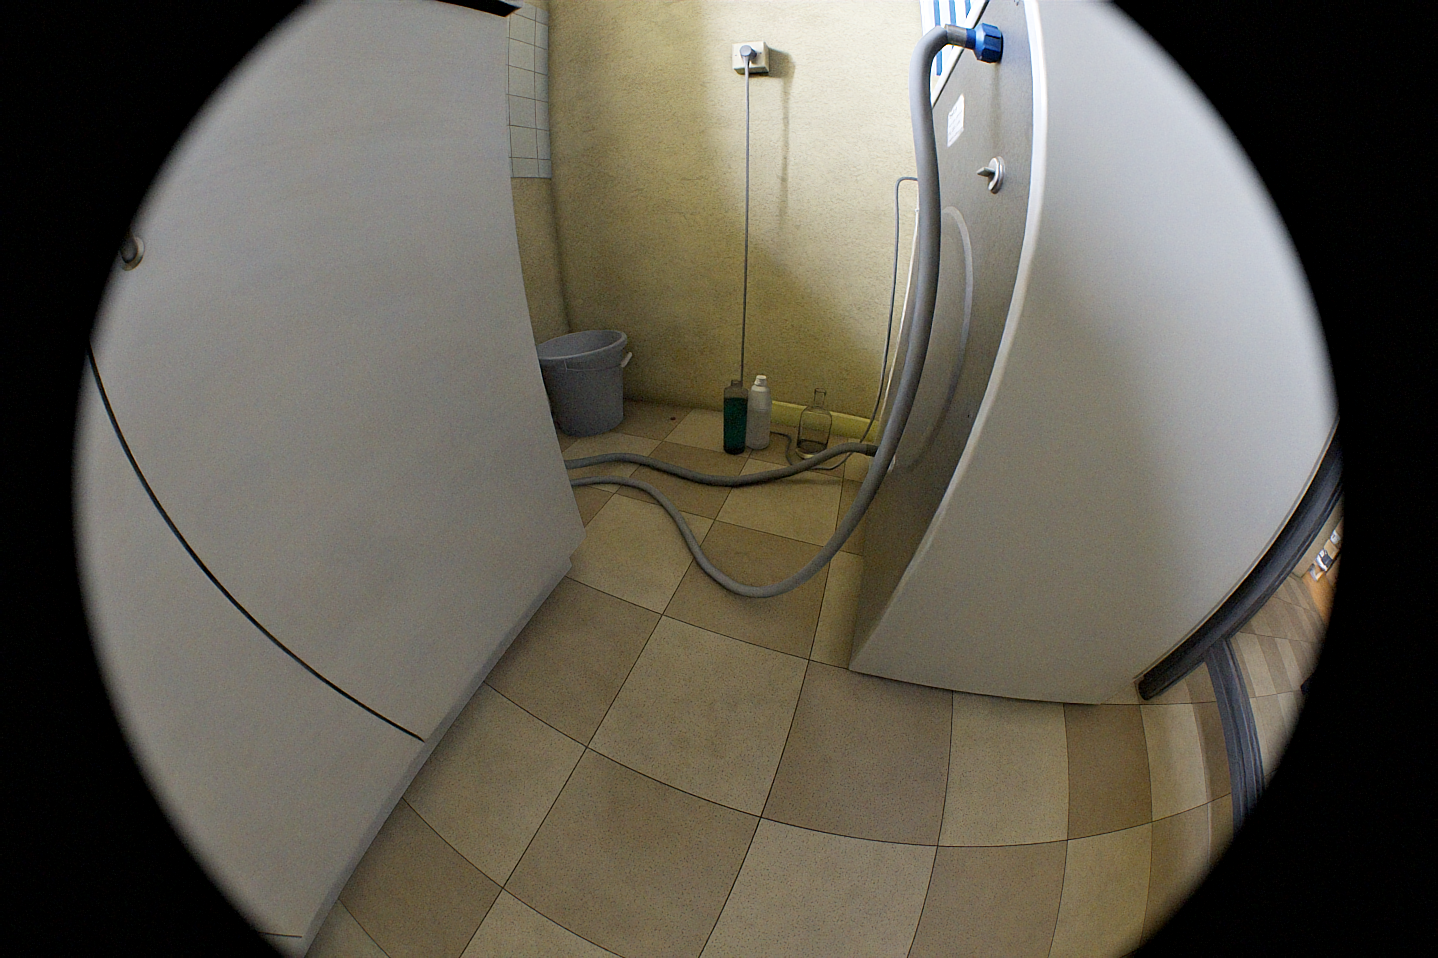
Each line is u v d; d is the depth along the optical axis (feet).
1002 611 1.015
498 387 1.134
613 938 0.646
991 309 0.700
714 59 1.618
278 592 0.482
